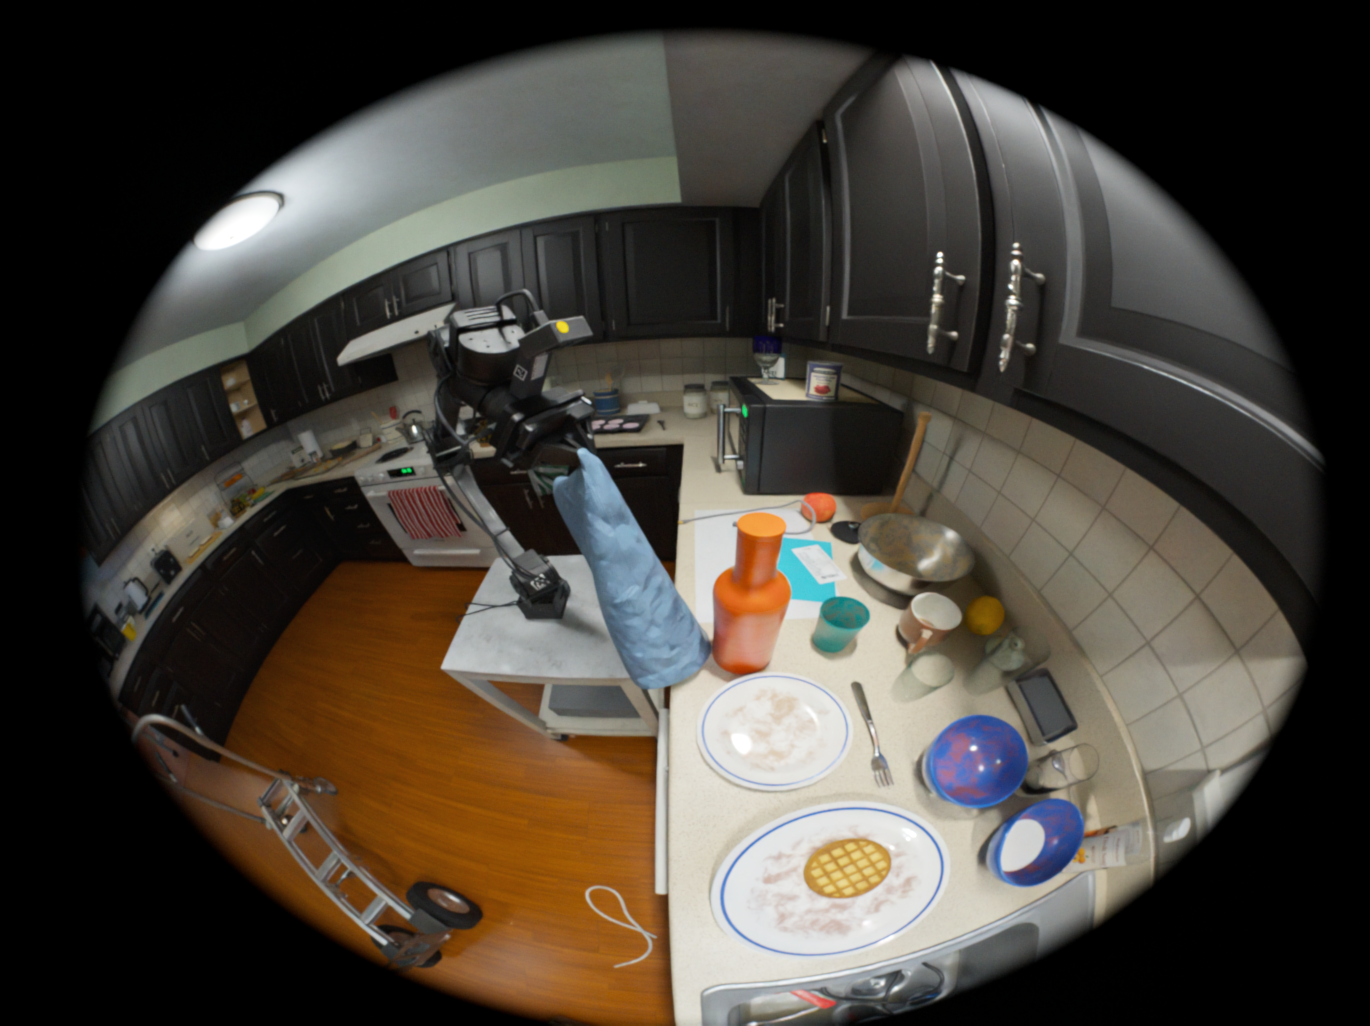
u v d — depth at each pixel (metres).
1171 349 0.059
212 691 0.528
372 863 0.366
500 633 0.702
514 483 1.545
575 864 0.638
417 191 0.459
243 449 1.196
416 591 1.770
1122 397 0.111
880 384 0.993
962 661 0.468
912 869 0.185
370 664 1.271
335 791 0.595
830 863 0.215
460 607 1.681
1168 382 0.071
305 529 1.593
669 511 1.671
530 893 0.489
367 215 0.459
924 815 0.261
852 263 0.416
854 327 0.477
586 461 0.312
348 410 1.653
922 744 0.356
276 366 1.021
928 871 0.172
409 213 0.621
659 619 0.405
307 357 1.068
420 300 1.044
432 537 1.696
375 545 1.792
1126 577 0.282
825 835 0.255
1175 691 0.145
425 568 1.960
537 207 0.791
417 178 0.362
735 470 1.092
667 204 0.861
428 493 1.415
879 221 0.287
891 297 0.350
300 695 0.977
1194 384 0.053
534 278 1.078
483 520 0.646
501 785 0.884
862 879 0.185
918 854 0.200
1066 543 0.405
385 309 1.029
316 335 0.990
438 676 1.285
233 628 0.860
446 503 1.496
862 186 0.266
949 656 0.481
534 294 1.135
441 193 0.557
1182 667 0.149
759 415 0.774
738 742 0.387
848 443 0.823
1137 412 0.103
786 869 0.220
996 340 0.226
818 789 0.322
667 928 0.418
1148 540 0.245
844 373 1.250
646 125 0.384
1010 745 0.287
